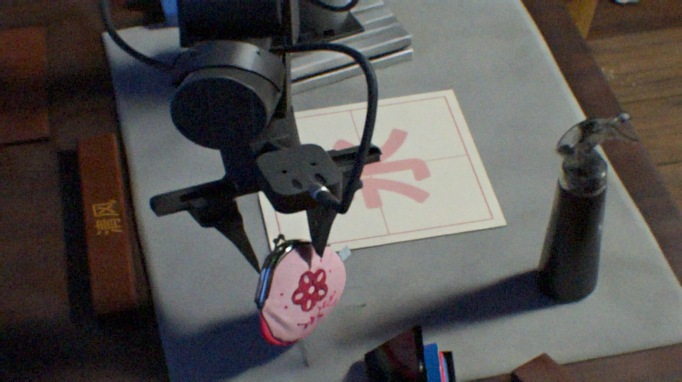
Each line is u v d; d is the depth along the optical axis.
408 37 1.221
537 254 1.078
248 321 1.049
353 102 1.217
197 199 0.898
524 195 1.124
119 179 1.143
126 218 1.119
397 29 1.237
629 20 2.385
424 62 1.249
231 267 1.089
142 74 1.263
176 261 1.097
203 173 1.166
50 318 1.066
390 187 1.137
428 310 1.045
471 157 1.155
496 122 1.187
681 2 2.412
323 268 0.987
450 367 1.006
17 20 1.338
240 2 0.816
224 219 0.890
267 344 1.032
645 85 2.263
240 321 1.050
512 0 1.305
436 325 1.035
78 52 1.296
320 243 0.955
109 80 1.264
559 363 1.002
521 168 1.146
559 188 0.925
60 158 1.194
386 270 1.076
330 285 0.999
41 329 1.059
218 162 1.174
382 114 1.200
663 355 1.003
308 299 0.979
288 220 1.118
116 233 1.099
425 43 1.268
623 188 1.122
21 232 1.134
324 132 1.188
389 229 1.104
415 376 0.940
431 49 1.261
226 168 0.903
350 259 1.087
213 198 0.896
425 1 1.312
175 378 1.015
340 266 1.009
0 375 1.030
